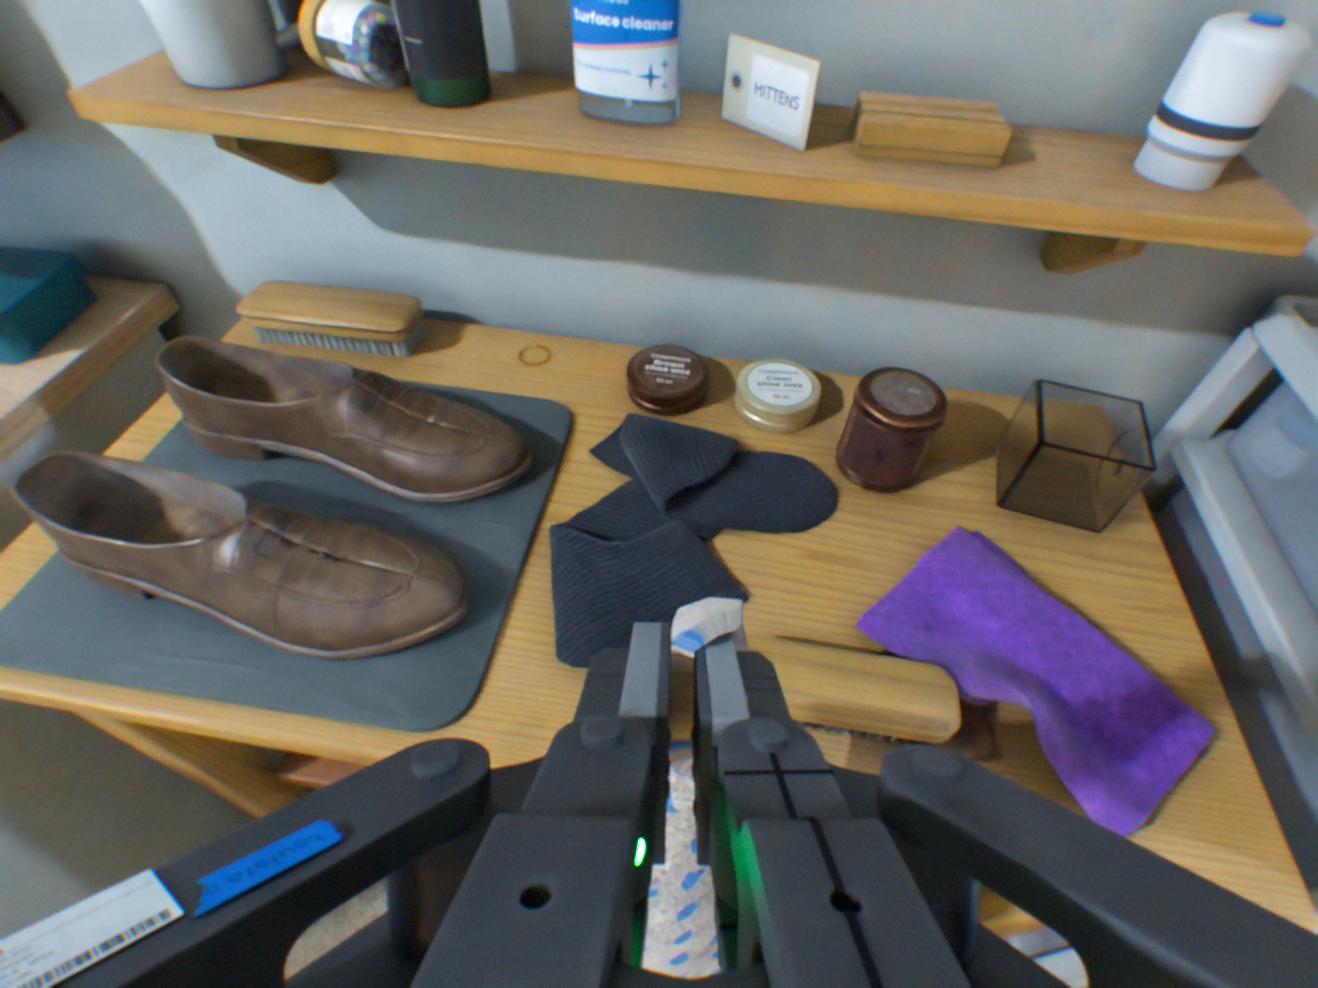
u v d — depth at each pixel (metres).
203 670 0.409
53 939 0.051
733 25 0.455
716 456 0.531
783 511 0.513
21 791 0.645
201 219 0.643
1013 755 0.399
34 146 0.613
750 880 0.057
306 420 0.487
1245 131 0.379
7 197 0.660
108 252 0.692
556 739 0.080
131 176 0.620
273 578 0.399
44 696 0.401
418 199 0.590
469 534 0.486
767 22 0.451
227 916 0.054
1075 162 0.428
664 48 0.400
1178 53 0.428
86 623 0.427
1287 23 0.364
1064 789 0.387
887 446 0.498
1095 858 0.061
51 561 0.457
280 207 0.619
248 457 0.521
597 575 0.446
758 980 0.051
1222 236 0.388
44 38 0.538
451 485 0.494
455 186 0.576
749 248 0.575
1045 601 0.453
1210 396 0.559
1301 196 0.478
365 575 0.415
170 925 0.053
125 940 0.051
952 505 0.531
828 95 0.478
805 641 0.445
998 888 0.063
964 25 0.435
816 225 0.550
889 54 0.453
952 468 0.558
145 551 0.396
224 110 0.428
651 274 0.609
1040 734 0.379
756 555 0.490
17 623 0.425
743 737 0.081
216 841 0.062
